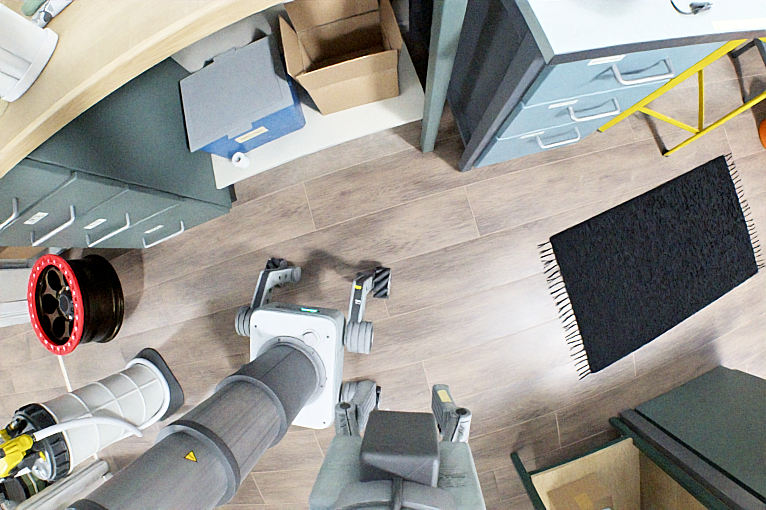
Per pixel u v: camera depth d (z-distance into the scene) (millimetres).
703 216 998
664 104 1014
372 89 870
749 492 480
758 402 705
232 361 1195
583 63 387
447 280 1113
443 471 119
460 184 1106
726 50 495
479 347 1103
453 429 174
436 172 1114
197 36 270
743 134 969
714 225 991
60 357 1310
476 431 1104
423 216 1119
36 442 599
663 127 1017
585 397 1062
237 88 790
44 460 618
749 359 972
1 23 198
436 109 751
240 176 998
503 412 1094
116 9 258
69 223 546
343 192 1145
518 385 1089
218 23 265
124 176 590
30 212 486
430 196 1117
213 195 978
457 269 1110
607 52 336
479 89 711
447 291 1113
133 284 1244
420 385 1124
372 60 698
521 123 629
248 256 1182
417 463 103
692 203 1005
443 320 1115
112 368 1268
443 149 1110
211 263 1199
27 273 1192
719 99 980
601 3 320
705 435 722
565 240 1065
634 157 1035
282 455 1180
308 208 1158
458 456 129
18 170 356
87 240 737
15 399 1382
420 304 1122
